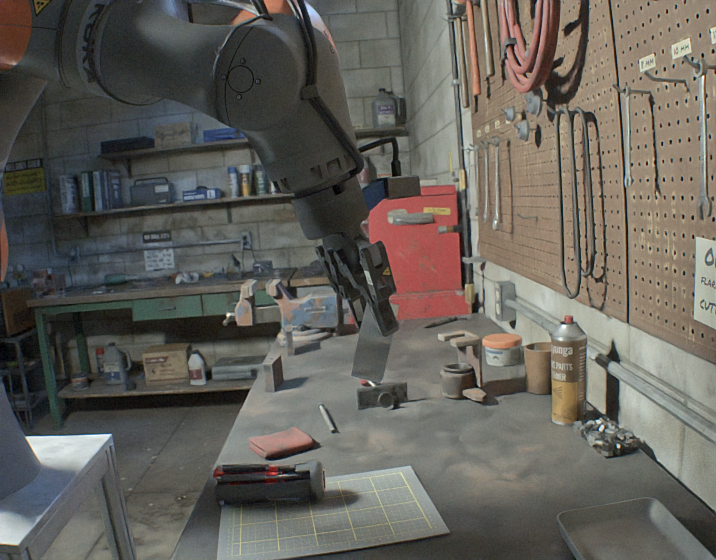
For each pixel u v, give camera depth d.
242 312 1.949
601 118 1.015
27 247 4.323
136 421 3.936
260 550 0.750
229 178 4.194
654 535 0.672
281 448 1.059
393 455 1.037
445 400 1.296
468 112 2.243
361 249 0.615
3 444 0.867
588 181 1.041
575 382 1.074
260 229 4.363
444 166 2.883
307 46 0.558
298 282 3.695
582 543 0.683
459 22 1.905
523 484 0.884
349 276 0.656
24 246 4.321
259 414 1.293
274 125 0.571
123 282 4.144
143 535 2.457
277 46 0.536
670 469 0.888
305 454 1.066
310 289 3.748
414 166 4.098
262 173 4.209
